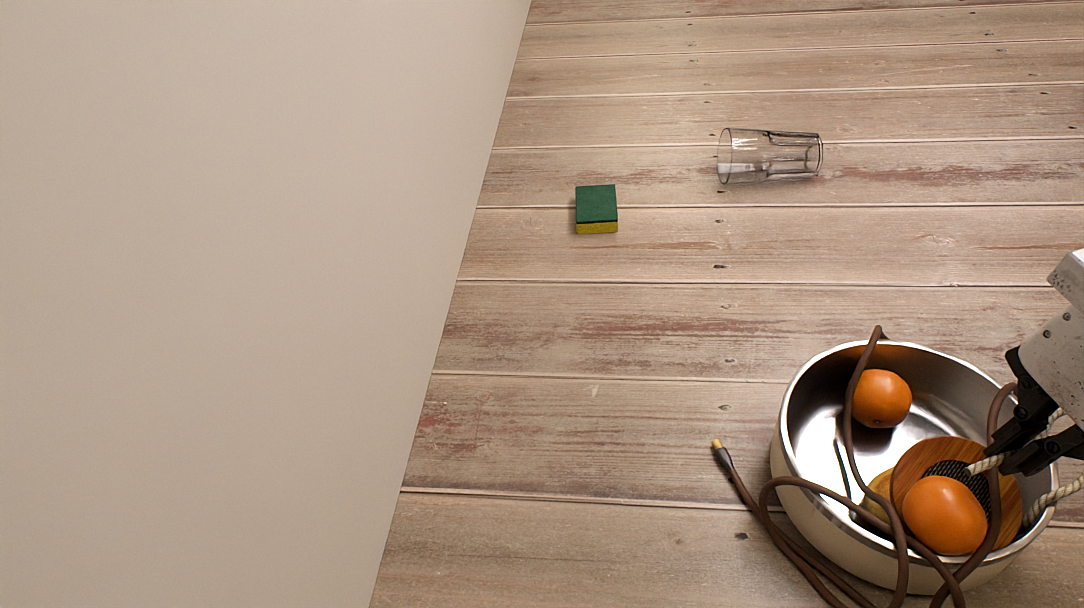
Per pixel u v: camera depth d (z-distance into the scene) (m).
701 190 0.981
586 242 0.925
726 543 0.623
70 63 0.285
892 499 0.567
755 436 0.696
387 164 0.645
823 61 1.201
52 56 0.277
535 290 0.870
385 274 0.643
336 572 0.544
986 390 0.633
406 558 0.640
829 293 0.822
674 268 0.875
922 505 0.521
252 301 0.422
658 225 0.936
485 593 0.611
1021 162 0.961
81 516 0.293
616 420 0.724
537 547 0.636
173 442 0.351
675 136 1.081
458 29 0.892
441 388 0.775
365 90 0.592
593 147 1.080
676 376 0.757
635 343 0.795
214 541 0.386
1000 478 0.558
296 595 0.480
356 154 0.575
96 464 0.301
